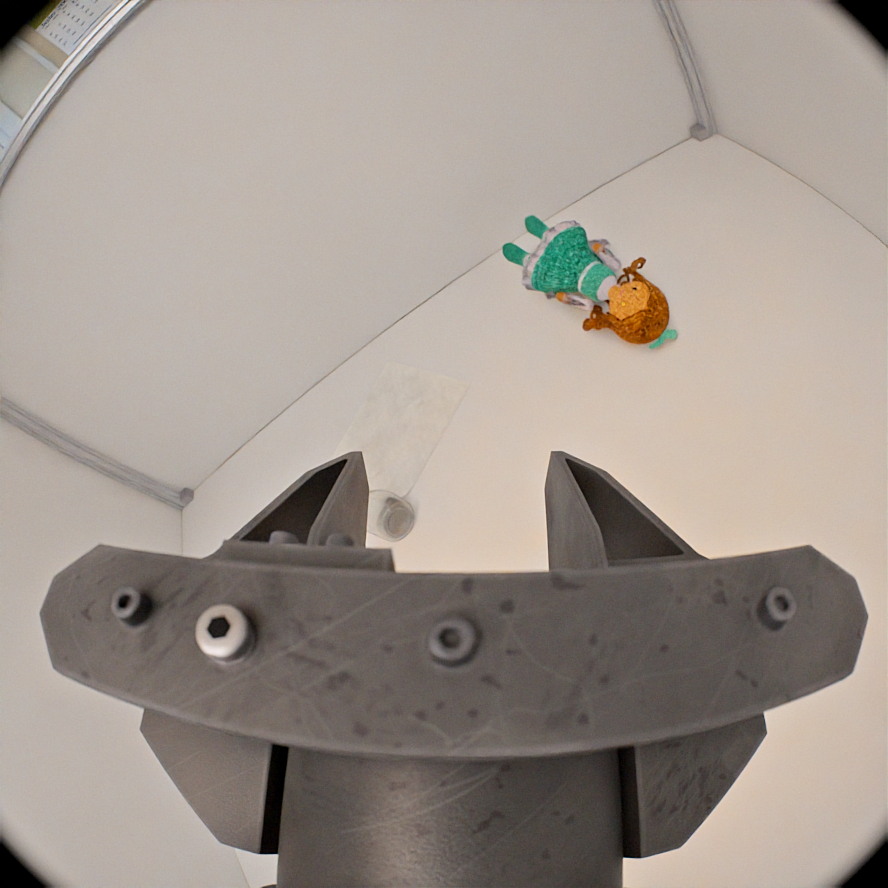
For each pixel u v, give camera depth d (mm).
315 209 673
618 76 594
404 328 881
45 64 353
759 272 545
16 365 615
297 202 652
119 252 584
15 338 578
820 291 478
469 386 737
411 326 873
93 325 653
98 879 268
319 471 107
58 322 611
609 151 722
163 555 51
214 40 390
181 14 327
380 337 907
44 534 651
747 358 515
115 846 365
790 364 478
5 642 447
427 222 756
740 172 624
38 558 611
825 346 454
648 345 603
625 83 607
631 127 686
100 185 483
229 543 57
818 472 414
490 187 734
